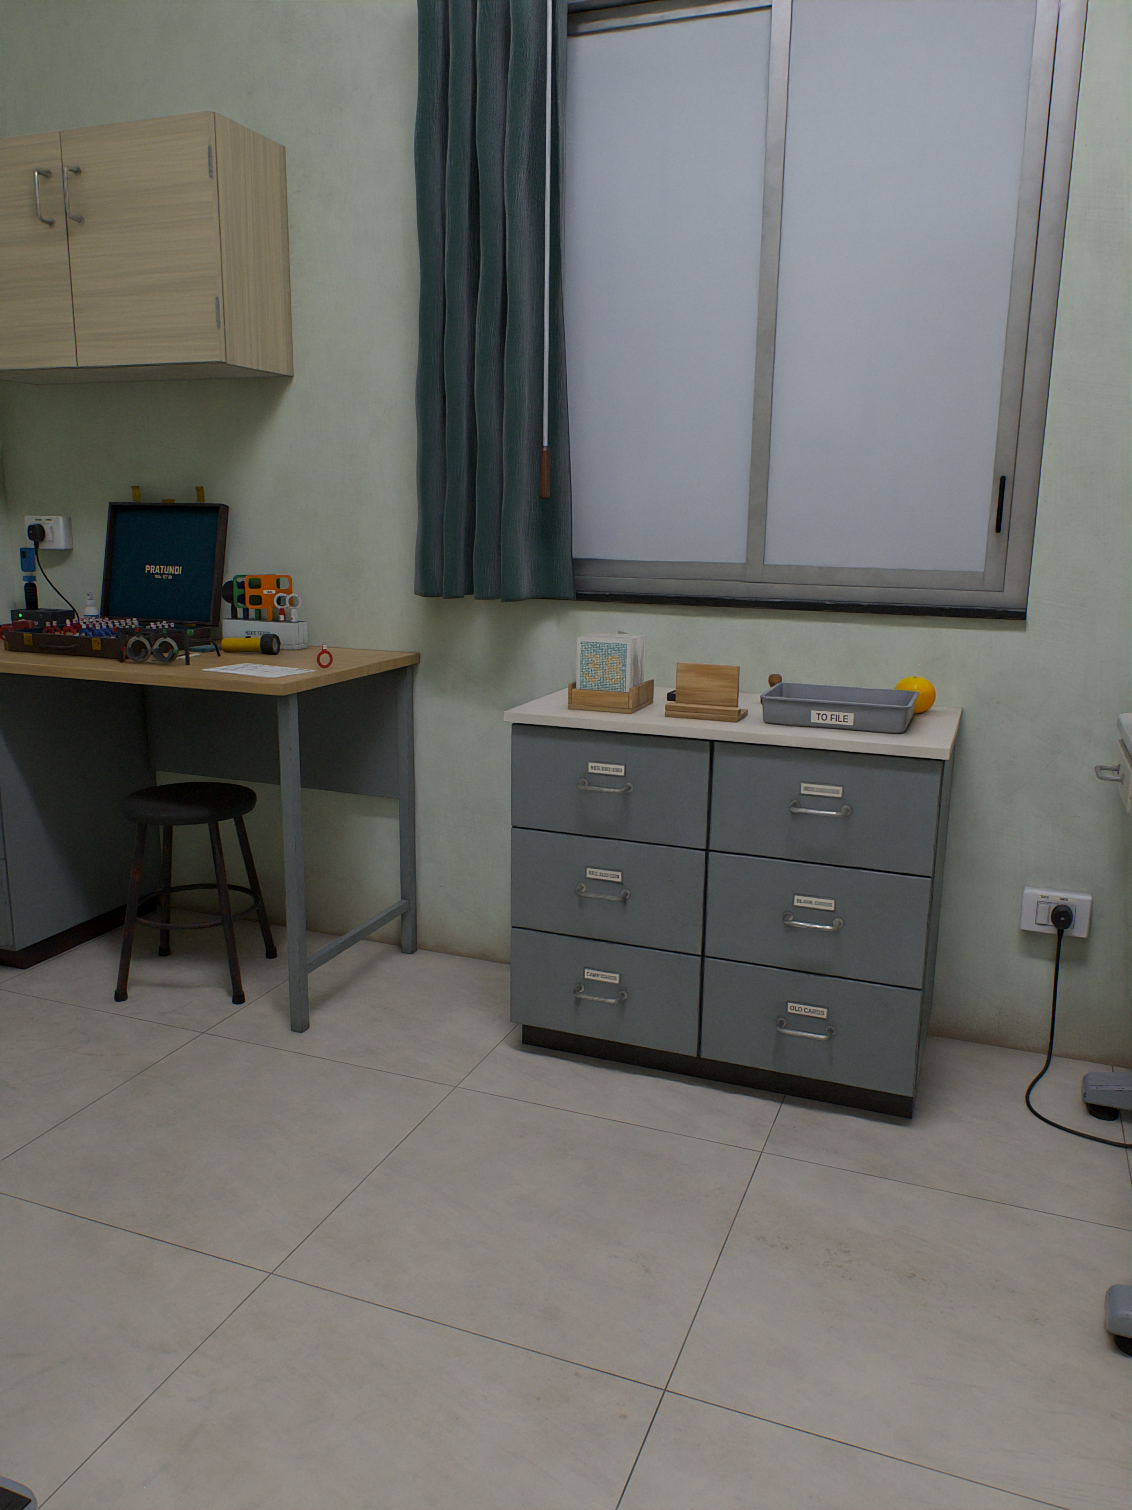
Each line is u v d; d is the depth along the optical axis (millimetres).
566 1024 2281
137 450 2918
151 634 2459
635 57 2367
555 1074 2270
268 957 2828
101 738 2891
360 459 2692
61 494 3035
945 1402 1445
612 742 2125
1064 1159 1995
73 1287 1634
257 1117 2095
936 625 2295
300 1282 1651
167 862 2750
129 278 2508
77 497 3018
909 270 2230
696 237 2394
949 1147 2028
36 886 2737
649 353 2477
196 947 2895
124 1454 1348
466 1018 2514
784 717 2074
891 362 2274
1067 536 2177
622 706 2176
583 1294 1634
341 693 2796
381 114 2506
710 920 2124
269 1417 1406
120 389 2900
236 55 2604
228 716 2934
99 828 2913
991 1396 1456
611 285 2478
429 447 2460
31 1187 1871
